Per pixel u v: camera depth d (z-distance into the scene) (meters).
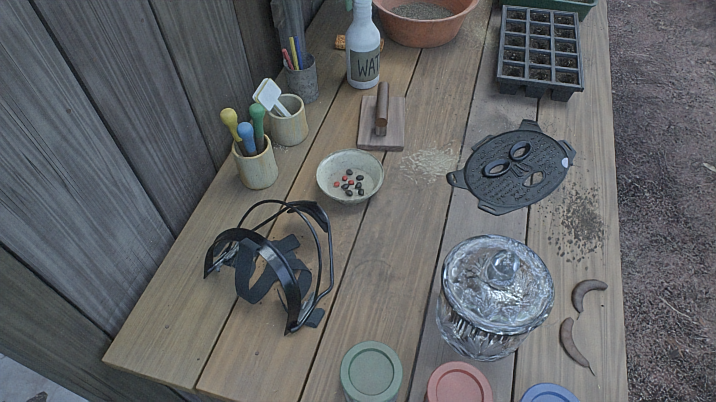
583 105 1.014
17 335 0.562
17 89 0.499
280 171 0.915
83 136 0.600
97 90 0.606
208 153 0.910
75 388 0.730
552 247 0.798
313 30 1.208
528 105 1.017
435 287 0.756
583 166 0.907
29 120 0.521
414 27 1.084
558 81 0.990
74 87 0.570
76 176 0.603
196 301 0.750
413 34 1.106
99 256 0.677
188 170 0.854
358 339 0.706
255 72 1.031
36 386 1.475
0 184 0.504
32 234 0.557
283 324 0.723
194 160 0.866
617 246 0.797
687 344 1.516
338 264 0.786
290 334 0.713
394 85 1.067
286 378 0.673
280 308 0.739
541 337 0.703
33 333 0.585
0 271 0.522
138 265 0.771
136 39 0.654
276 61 1.126
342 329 0.716
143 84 0.688
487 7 1.257
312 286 0.762
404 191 0.878
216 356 0.695
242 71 0.972
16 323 0.557
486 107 1.016
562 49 1.078
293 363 0.686
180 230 0.871
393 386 0.593
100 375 0.730
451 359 0.685
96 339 0.703
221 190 0.889
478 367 0.677
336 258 0.793
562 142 0.943
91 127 0.610
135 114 0.685
